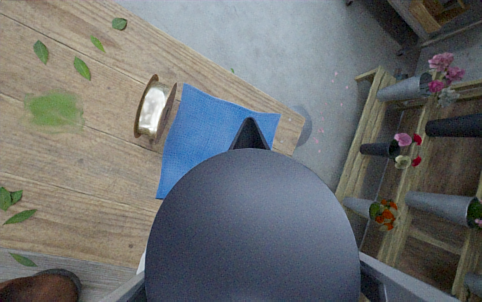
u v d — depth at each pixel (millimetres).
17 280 309
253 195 78
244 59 1460
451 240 1453
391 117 2129
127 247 434
